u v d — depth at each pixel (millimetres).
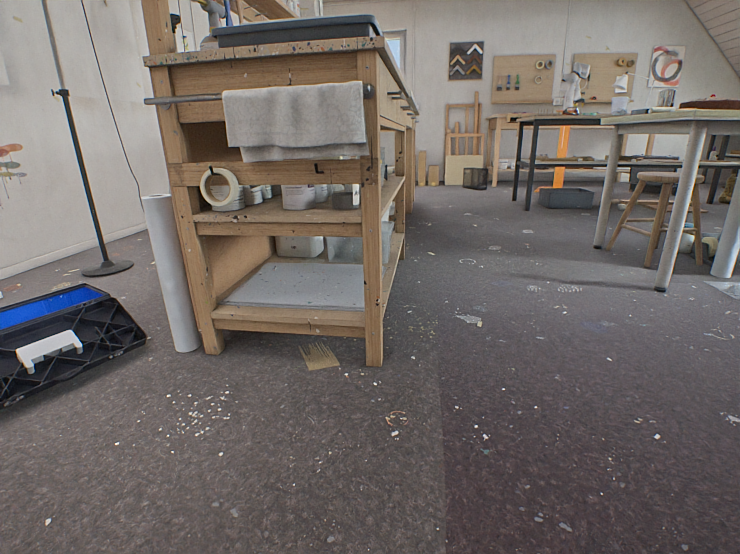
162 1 856
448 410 911
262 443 823
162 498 691
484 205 3603
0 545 594
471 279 1745
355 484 719
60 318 1114
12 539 605
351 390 995
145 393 994
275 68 864
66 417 903
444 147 5511
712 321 1291
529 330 1275
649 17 4563
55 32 2114
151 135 2968
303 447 811
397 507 670
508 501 673
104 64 2479
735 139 4868
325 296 1198
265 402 955
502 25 4861
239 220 999
